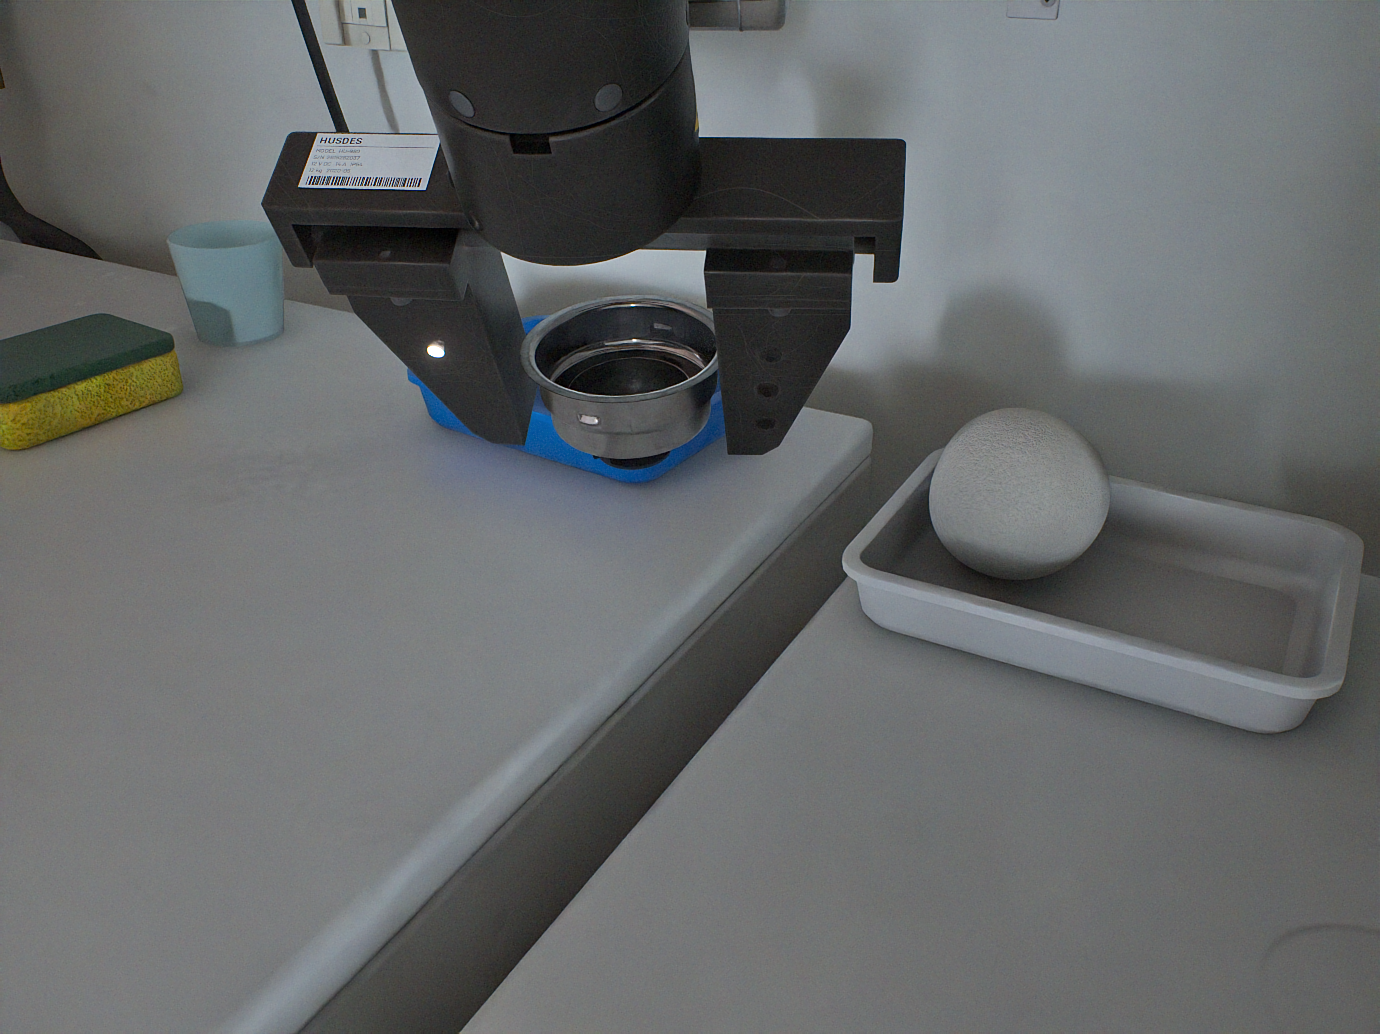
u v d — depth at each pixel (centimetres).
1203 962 32.7
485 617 47.0
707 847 36.2
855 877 35.2
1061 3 59.5
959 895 34.7
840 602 48.1
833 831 36.9
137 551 51.3
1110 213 62.3
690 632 49.2
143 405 64.2
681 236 29.3
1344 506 62.7
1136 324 63.9
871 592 45.3
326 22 75.6
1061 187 62.9
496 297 33.8
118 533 52.7
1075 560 50.7
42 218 101.8
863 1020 31.0
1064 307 65.3
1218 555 50.0
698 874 35.3
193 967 32.3
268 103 85.5
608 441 35.0
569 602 48.0
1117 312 64.1
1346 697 43.0
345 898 34.4
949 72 63.2
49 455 59.4
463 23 22.9
